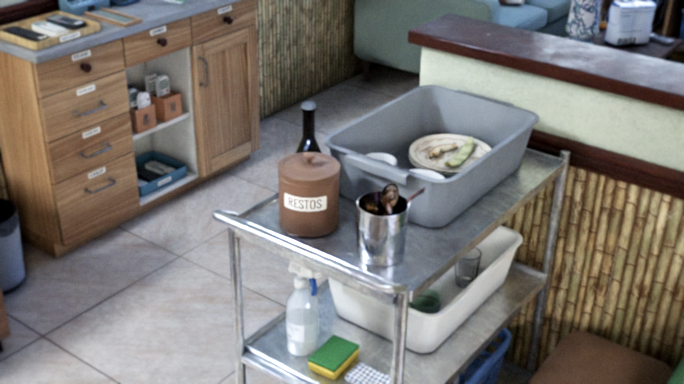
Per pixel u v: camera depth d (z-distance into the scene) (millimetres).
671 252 2029
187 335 2756
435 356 1930
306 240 1728
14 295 2926
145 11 3144
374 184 1806
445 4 4218
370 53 4610
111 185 3106
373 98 4558
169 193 3524
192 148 3506
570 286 2237
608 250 2128
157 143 3634
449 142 2088
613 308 2184
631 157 1998
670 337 2117
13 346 2688
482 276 1985
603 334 2232
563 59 2036
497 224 1800
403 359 1611
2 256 2848
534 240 2250
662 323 2115
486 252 2224
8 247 2855
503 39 2158
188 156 3542
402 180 1715
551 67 2005
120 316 2836
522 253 2289
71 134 2940
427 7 4287
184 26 3219
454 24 2259
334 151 1830
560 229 2189
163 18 3095
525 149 2097
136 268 3088
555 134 2099
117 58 3003
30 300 2903
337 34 4589
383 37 4518
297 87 4441
